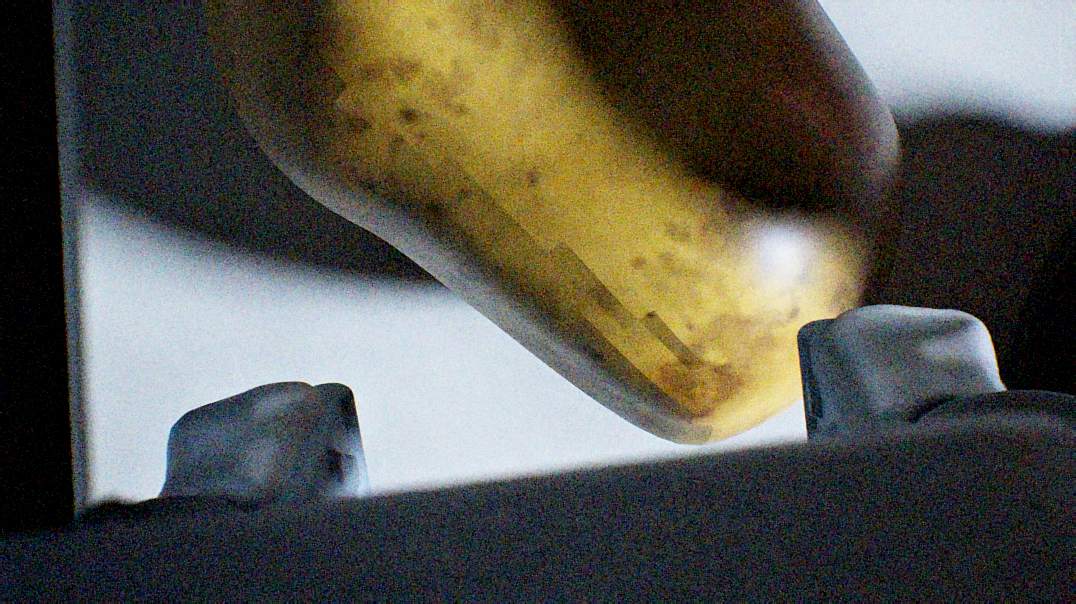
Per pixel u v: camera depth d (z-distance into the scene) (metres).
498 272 0.232
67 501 0.425
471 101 0.220
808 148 0.226
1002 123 0.298
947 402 0.127
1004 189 0.298
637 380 0.234
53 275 0.421
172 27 0.290
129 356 0.289
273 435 0.137
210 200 0.290
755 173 0.223
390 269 0.292
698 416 0.236
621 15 0.225
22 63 0.397
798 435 0.295
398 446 0.291
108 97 0.289
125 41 0.290
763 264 0.224
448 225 0.230
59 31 0.290
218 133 0.290
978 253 0.297
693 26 0.226
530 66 0.221
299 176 0.241
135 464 0.289
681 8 0.226
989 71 0.298
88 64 0.289
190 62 0.290
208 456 0.137
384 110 0.224
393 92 0.222
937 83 0.297
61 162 0.291
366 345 0.291
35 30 0.413
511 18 0.222
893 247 0.242
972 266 0.297
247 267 0.290
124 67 0.290
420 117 0.223
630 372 0.234
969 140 0.298
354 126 0.227
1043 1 0.299
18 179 0.388
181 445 0.140
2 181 0.372
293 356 0.291
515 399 0.293
